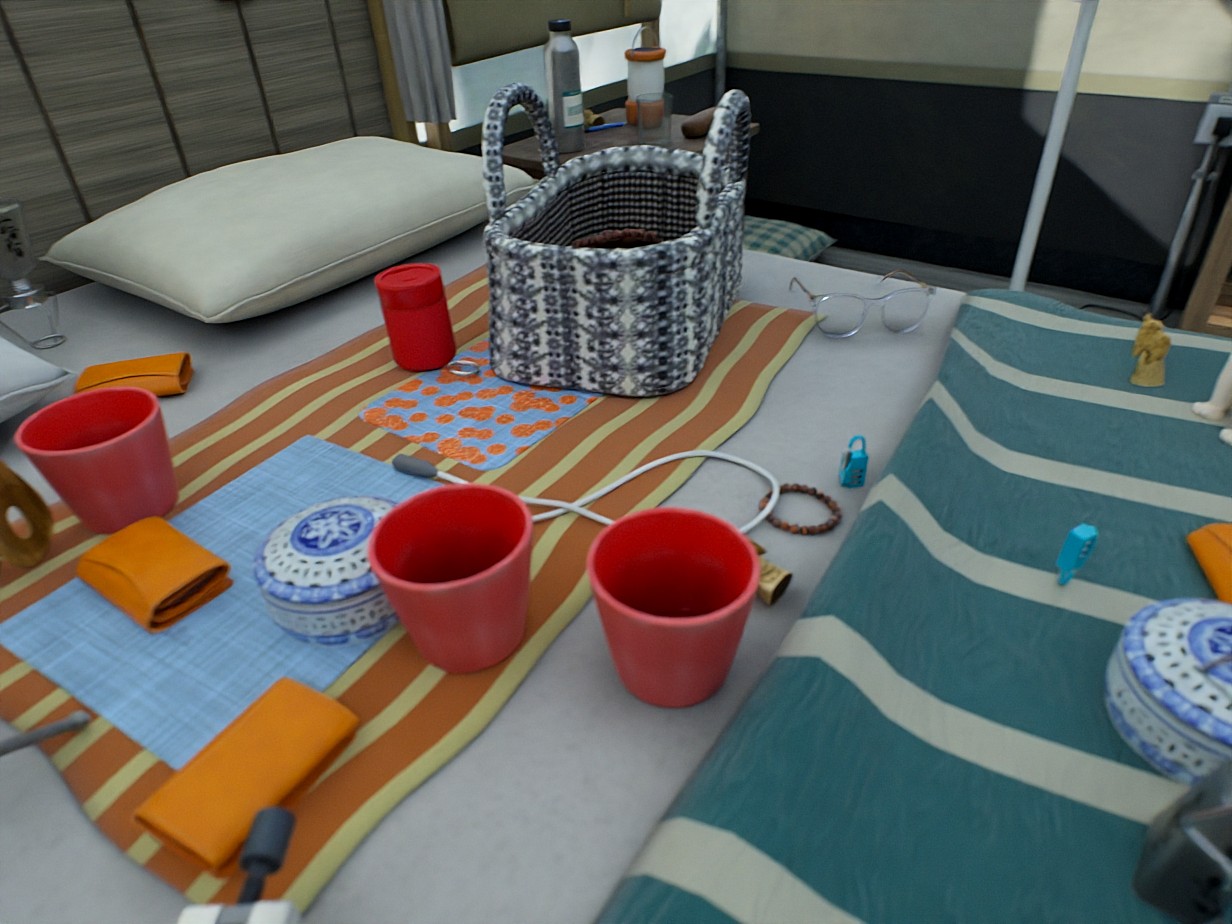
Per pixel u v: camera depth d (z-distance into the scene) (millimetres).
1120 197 2149
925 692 514
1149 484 688
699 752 497
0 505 631
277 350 982
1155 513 656
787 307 1021
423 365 900
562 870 440
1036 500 675
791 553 643
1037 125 2171
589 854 447
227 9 1264
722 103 781
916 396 831
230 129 1325
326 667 560
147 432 664
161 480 695
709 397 841
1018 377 837
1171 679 456
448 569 595
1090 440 744
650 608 573
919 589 574
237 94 1317
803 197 2676
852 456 692
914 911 409
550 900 427
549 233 1007
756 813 423
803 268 1123
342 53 1443
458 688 542
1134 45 1976
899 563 571
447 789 484
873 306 1012
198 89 1266
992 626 563
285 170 1144
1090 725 495
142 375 887
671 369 827
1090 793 459
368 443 798
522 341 839
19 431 656
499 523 575
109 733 524
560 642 575
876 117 2403
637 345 805
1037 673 529
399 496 719
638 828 458
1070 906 409
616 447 773
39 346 1019
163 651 579
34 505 667
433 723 520
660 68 1802
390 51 1502
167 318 1075
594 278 769
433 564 586
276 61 1352
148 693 548
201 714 531
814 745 456
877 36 2297
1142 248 2176
